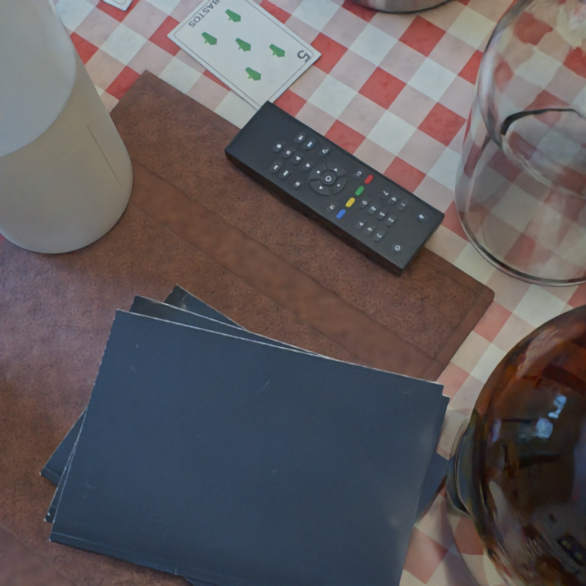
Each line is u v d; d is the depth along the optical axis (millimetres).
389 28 740
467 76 725
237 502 620
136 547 619
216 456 628
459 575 627
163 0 760
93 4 763
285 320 677
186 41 746
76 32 757
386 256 657
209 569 613
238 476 624
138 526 622
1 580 640
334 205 670
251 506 619
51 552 643
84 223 666
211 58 741
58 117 557
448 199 699
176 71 742
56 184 605
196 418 635
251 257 692
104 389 645
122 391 643
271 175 680
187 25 750
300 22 747
